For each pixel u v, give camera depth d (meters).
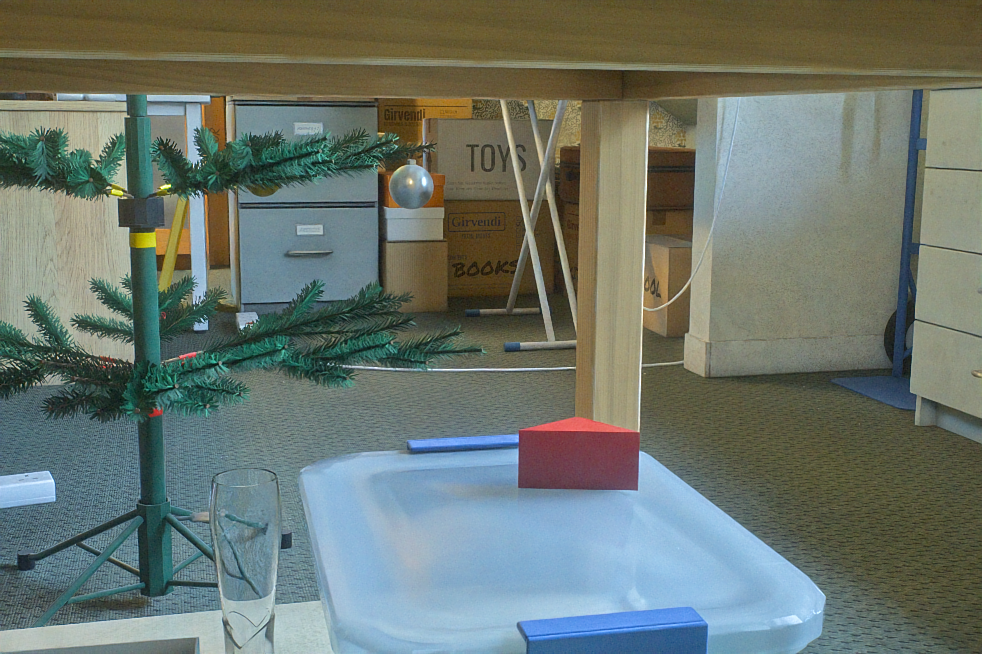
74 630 0.959
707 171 3.043
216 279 4.912
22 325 2.891
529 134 4.443
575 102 6.034
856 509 2.031
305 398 2.812
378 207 4.186
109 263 2.919
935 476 2.226
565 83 1.045
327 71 0.990
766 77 0.807
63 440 2.427
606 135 0.975
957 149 2.405
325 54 0.414
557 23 0.433
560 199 4.439
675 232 4.087
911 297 3.209
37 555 1.712
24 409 2.683
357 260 4.054
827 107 3.050
